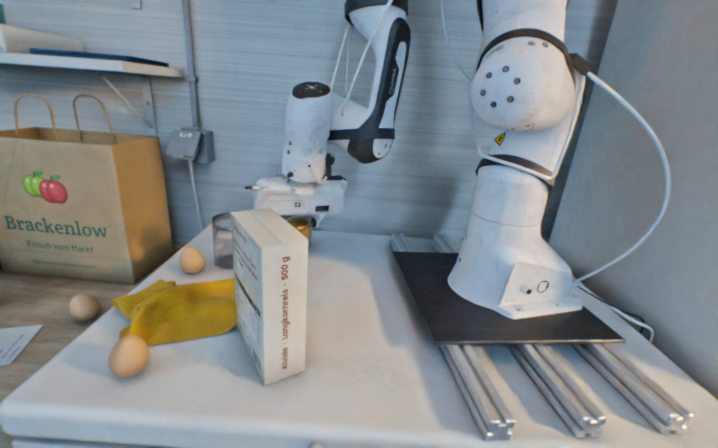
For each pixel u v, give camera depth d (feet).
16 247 2.625
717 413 1.465
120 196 2.442
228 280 2.127
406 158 3.172
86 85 3.025
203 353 1.584
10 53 2.212
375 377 1.521
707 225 1.793
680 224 1.942
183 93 3.027
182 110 3.077
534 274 1.841
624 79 2.440
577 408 1.311
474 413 1.349
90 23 2.858
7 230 2.582
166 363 1.513
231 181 3.289
